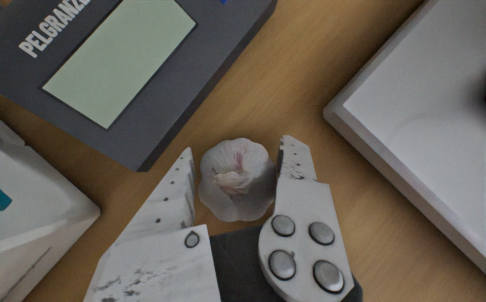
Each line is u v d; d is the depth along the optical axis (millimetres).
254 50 138
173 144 128
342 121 106
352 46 143
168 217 62
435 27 110
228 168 87
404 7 149
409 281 128
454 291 130
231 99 133
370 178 134
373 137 102
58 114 89
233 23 113
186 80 108
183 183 78
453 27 111
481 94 107
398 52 107
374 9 147
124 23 92
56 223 84
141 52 97
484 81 108
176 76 106
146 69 99
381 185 134
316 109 136
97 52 90
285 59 139
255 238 52
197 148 128
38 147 122
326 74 139
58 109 88
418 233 132
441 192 100
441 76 107
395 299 127
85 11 87
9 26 79
